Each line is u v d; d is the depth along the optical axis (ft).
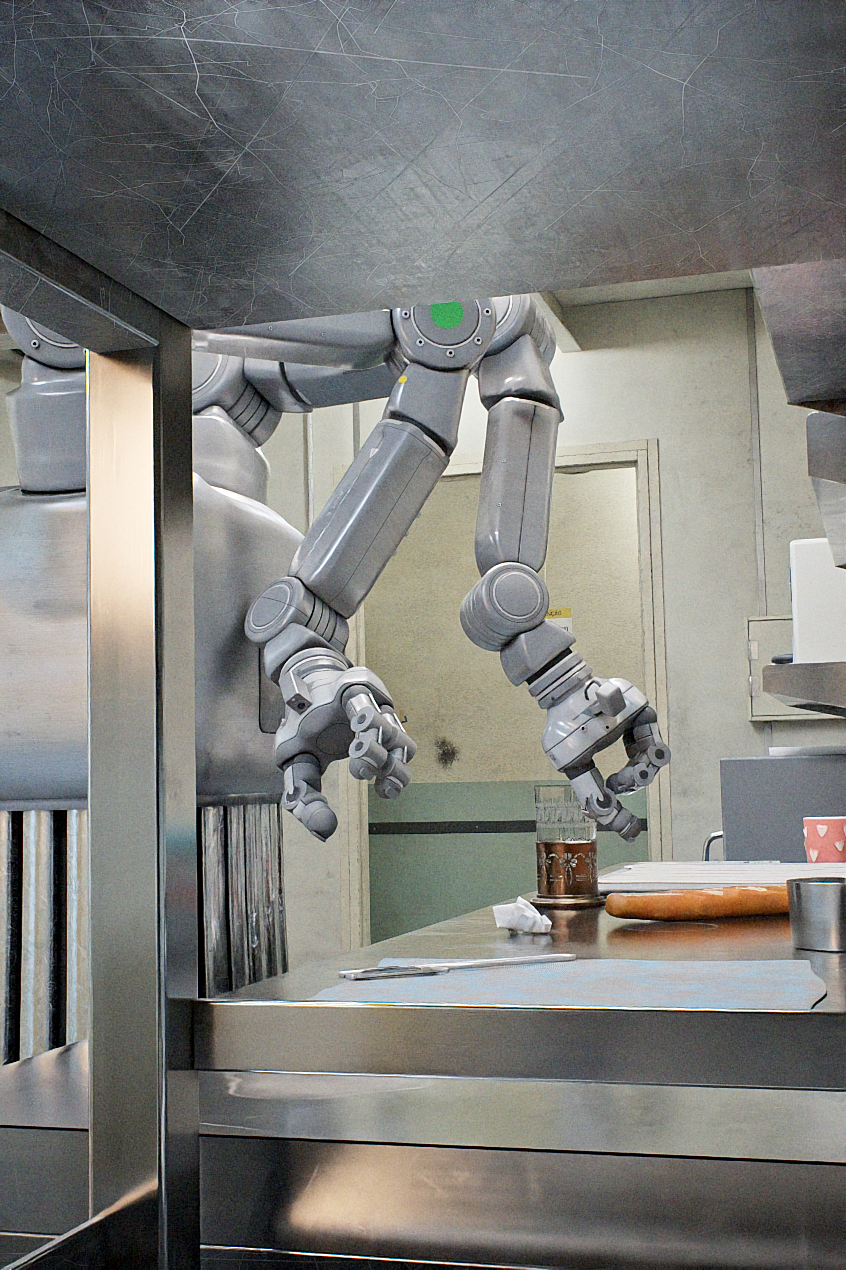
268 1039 1.804
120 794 1.801
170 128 1.327
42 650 4.531
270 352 4.716
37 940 4.615
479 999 3.076
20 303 1.655
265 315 1.860
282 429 16.151
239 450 5.422
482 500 5.013
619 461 15.105
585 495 19.163
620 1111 2.031
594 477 19.150
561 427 15.314
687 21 1.160
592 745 4.759
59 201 1.486
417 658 19.609
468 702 19.377
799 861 7.755
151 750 1.795
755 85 1.270
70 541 4.495
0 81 1.232
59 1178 2.000
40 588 4.533
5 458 14.721
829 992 3.090
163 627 1.811
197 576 4.499
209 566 4.520
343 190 1.474
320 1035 1.786
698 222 1.581
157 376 1.833
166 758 1.801
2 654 4.563
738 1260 1.757
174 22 1.144
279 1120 2.020
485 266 1.701
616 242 1.634
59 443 4.506
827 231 1.615
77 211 1.512
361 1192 1.887
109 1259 1.760
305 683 4.206
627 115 1.322
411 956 3.899
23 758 4.546
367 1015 1.772
